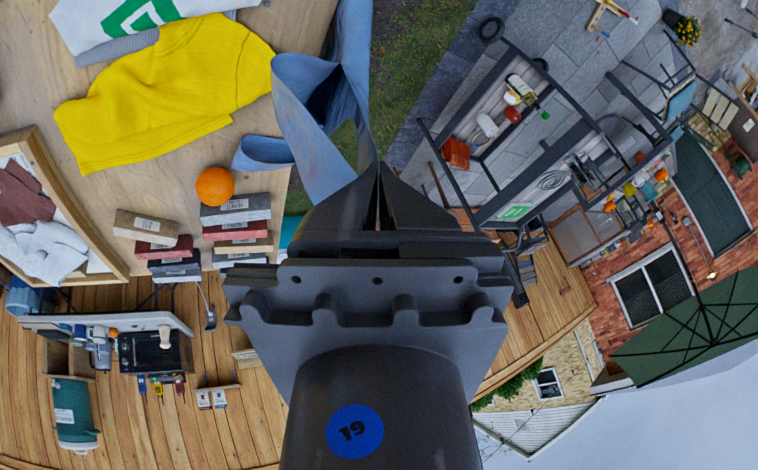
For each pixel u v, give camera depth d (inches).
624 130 88.85
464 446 1.97
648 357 65.26
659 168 59.43
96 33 3.90
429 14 36.04
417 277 2.50
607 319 156.91
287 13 8.09
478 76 51.33
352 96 10.16
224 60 8.64
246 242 19.82
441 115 59.64
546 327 127.10
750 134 51.15
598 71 55.08
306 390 2.39
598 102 68.03
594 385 150.39
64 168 7.54
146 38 5.86
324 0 8.12
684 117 91.60
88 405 29.11
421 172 78.17
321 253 2.84
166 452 39.93
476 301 2.55
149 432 40.34
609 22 39.63
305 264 2.38
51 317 24.60
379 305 2.66
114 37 4.59
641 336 81.57
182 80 8.14
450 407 2.28
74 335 27.82
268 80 9.98
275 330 2.51
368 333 2.57
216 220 15.61
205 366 58.67
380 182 4.93
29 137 4.23
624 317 145.55
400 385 2.27
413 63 44.76
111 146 8.68
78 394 27.27
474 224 46.43
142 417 41.09
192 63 7.65
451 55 45.07
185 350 50.54
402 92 50.47
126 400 40.74
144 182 11.91
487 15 37.85
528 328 120.66
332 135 55.16
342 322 2.55
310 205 74.79
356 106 9.36
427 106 55.98
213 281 71.91
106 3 3.42
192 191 14.44
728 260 80.23
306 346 2.65
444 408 2.22
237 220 16.48
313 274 2.42
